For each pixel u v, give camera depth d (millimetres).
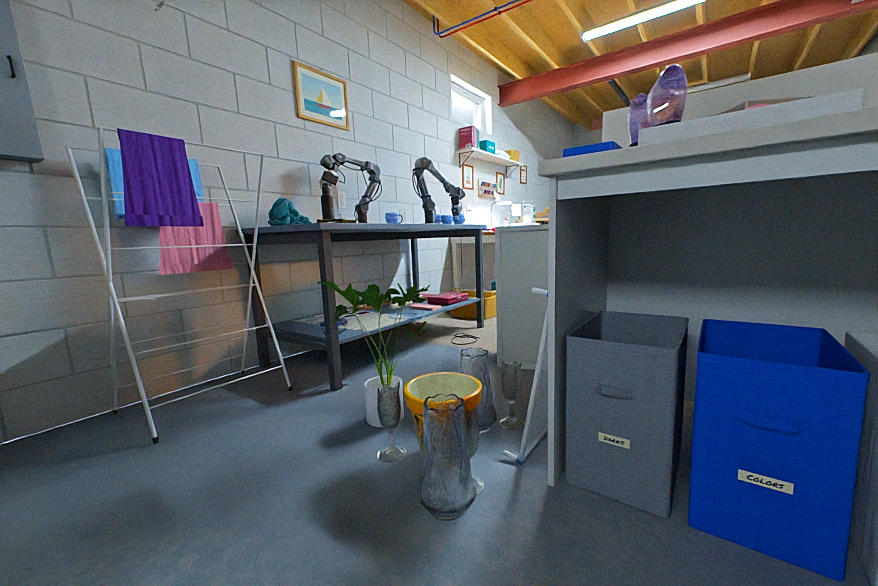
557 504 1015
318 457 1273
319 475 1176
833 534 777
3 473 1272
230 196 2063
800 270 1156
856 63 1834
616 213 1422
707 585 781
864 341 986
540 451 1261
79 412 1631
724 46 3220
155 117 1780
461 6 3145
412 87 3193
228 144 2041
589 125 6308
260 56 2154
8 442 1474
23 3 1453
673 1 2852
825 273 1127
